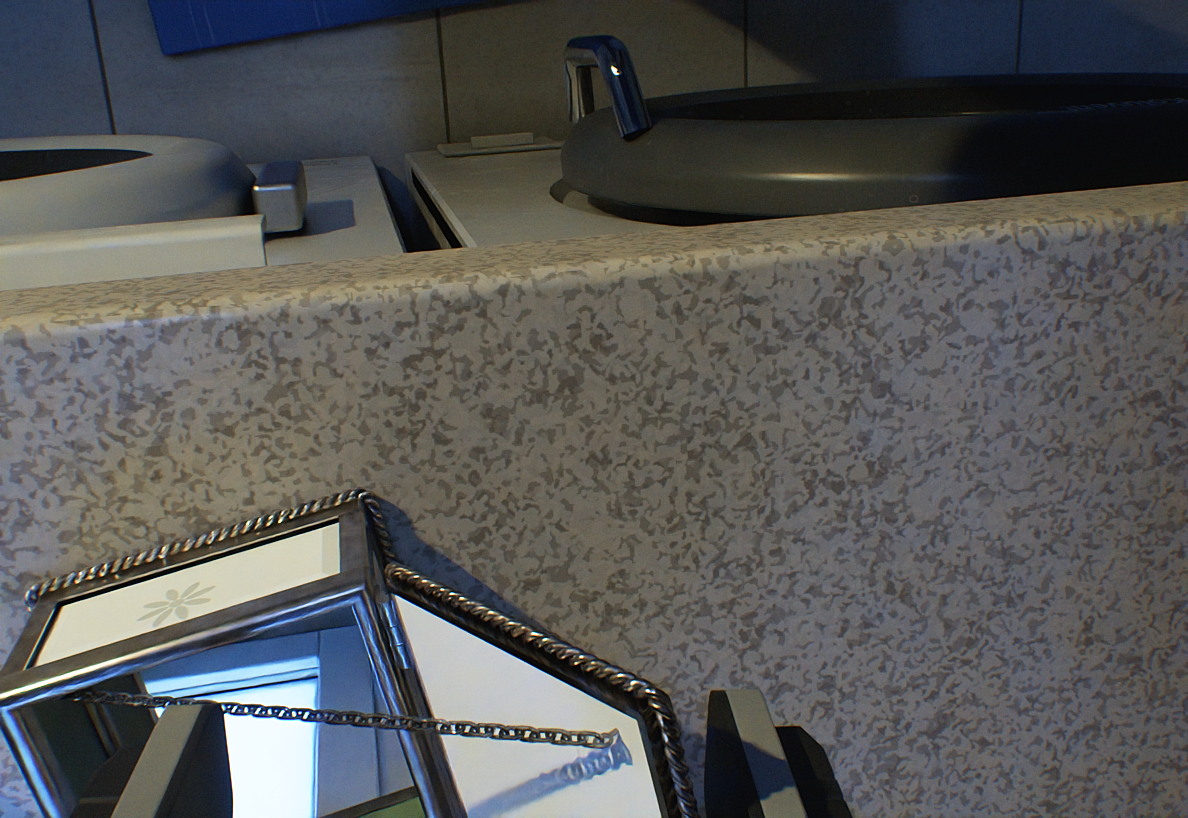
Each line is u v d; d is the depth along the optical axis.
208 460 0.195
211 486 0.196
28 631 0.181
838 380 0.216
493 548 0.211
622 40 1.073
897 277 0.212
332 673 0.203
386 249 0.541
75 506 0.192
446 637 0.159
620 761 0.133
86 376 0.186
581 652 0.134
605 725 0.132
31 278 0.305
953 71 1.152
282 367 0.193
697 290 0.205
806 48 1.113
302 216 0.587
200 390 0.191
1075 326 0.224
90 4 0.970
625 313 0.203
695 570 0.222
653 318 0.204
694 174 0.553
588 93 0.711
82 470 0.191
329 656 0.202
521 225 0.587
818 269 0.208
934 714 0.245
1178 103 0.524
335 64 1.024
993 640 0.243
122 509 0.194
